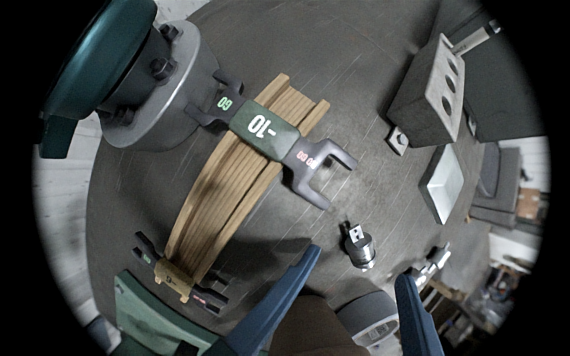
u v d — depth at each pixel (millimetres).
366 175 122
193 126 102
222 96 80
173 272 84
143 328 85
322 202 88
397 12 115
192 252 107
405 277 64
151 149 87
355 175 121
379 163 122
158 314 90
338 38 112
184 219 91
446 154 114
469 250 1348
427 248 138
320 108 95
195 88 77
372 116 120
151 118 61
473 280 1604
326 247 123
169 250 91
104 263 99
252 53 108
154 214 108
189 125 96
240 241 116
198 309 117
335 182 120
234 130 81
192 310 116
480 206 783
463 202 143
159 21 76
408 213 129
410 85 93
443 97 69
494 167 331
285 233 119
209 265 95
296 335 67
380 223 126
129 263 106
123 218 103
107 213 100
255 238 117
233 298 119
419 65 91
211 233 107
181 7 86
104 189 98
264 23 105
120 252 104
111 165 98
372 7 112
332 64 114
